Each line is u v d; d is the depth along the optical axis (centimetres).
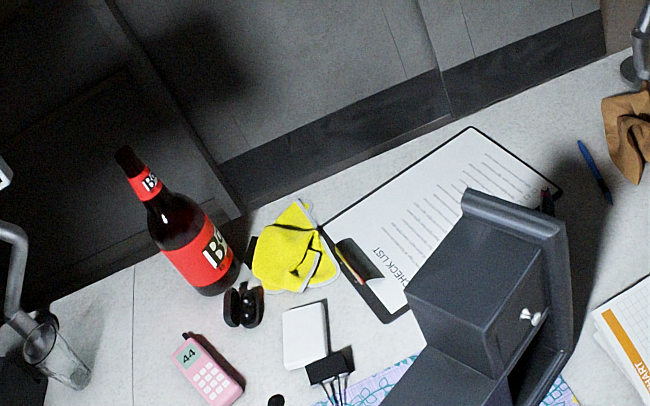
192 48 217.8
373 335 73.9
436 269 50.8
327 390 70.6
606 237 70.0
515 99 95.2
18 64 205.5
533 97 93.9
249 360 78.2
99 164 245.6
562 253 48.3
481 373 52.1
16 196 244.8
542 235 47.2
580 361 60.2
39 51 204.9
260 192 269.9
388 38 232.9
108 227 268.7
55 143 233.3
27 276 276.7
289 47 226.7
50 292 285.4
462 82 248.2
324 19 221.9
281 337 79.0
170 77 223.4
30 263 271.7
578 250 70.6
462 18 227.9
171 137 245.7
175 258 82.3
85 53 211.4
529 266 47.4
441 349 54.9
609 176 76.5
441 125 262.6
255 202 273.1
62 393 85.9
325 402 69.2
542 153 84.5
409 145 96.9
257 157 257.1
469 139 91.9
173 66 220.7
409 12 227.0
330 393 70.1
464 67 243.4
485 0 224.2
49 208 253.7
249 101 238.5
